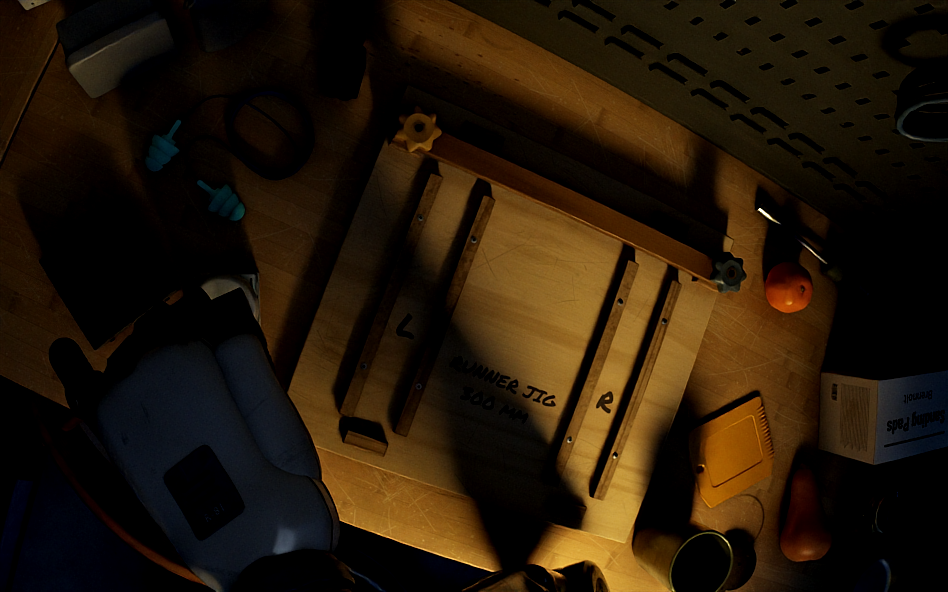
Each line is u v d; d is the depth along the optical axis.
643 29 0.663
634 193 0.809
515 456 0.785
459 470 0.771
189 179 0.714
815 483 0.871
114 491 0.873
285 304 0.742
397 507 0.775
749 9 0.550
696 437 0.853
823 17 0.509
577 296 0.796
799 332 0.892
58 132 0.678
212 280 0.592
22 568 1.522
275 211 0.736
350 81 0.713
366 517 0.767
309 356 0.731
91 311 0.667
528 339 0.785
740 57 0.631
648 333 0.818
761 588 0.894
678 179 0.842
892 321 0.934
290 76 0.735
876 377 0.815
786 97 0.660
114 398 0.389
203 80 0.713
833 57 0.555
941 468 0.911
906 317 0.942
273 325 0.739
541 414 0.791
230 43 0.706
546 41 0.776
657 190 0.836
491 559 0.802
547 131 0.802
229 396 0.388
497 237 0.773
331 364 0.737
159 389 0.384
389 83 0.760
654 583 0.853
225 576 0.364
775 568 0.898
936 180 0.654
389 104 0.761
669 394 0.827
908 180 0.688
